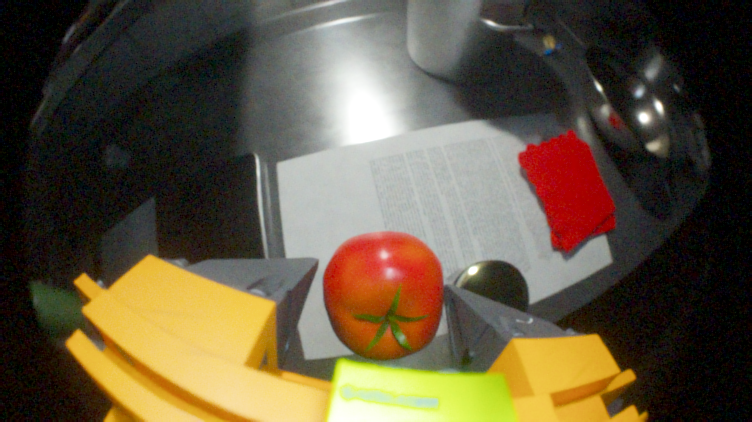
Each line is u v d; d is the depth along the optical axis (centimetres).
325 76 45.6
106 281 36.6
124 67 39.5
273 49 50.7
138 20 30.5
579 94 40.7
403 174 37.9
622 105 37.3
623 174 34.3
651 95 28.5
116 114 48.7
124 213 41.7
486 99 41.1
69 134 42.7
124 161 46.8
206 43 47.4
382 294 9.7
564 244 30.9
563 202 32.7
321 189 38.3
